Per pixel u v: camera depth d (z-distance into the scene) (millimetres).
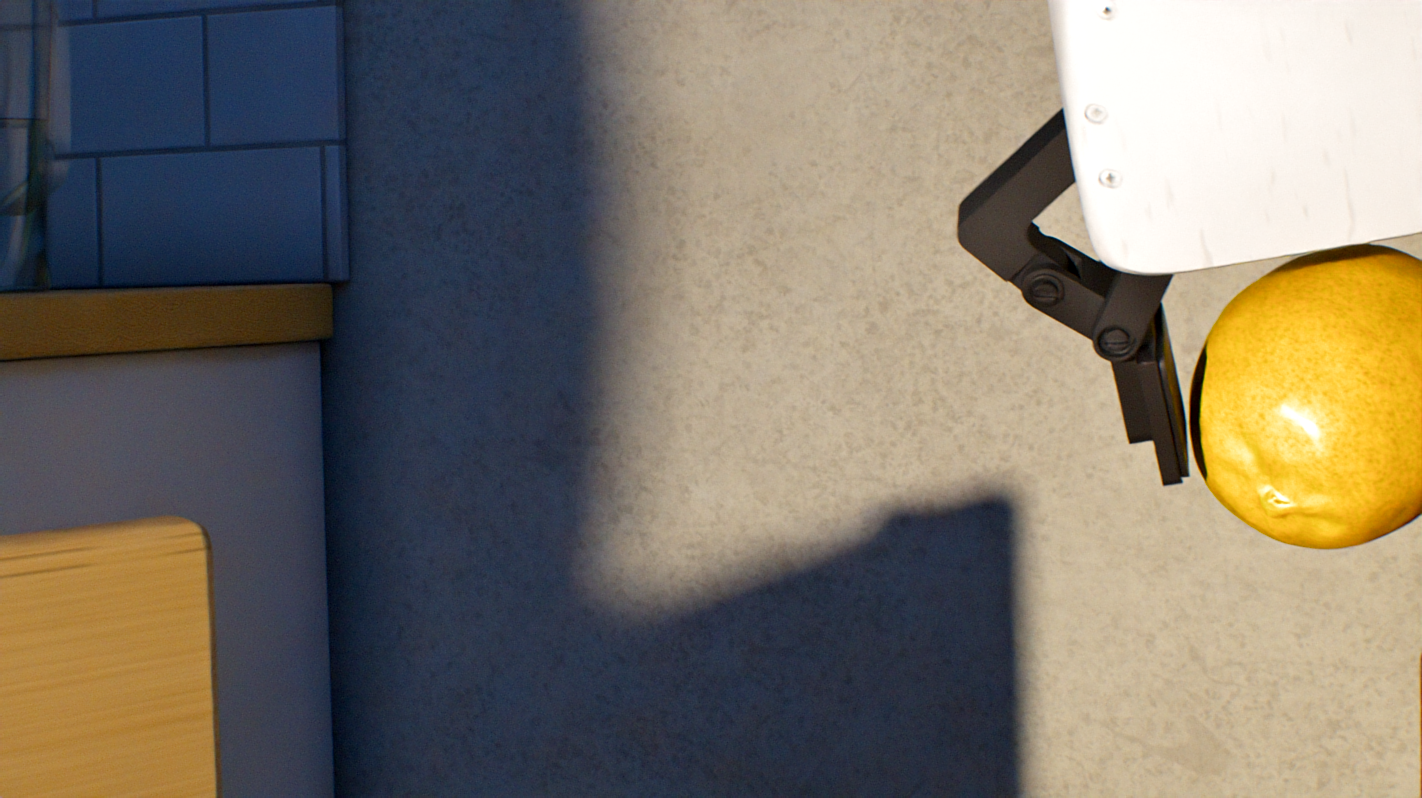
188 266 1804
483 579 1742
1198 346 1563
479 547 1742
